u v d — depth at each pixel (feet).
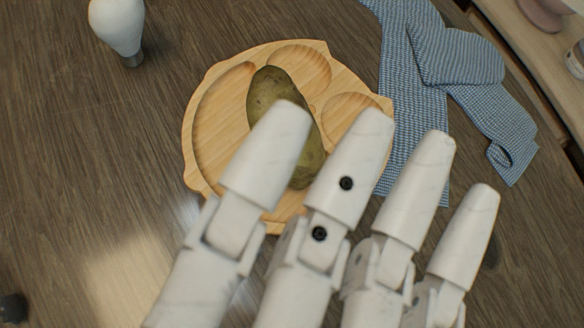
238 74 1.224
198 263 0.227
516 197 1.358
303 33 1.478
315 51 1.258
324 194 0.287
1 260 1.013
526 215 1.337
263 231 0.263
